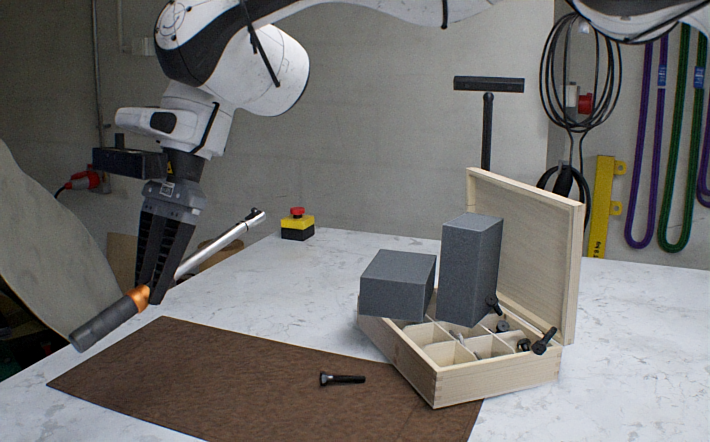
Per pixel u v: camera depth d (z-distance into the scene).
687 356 0.969
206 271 1.383
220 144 0.696
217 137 0.687
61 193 2.743
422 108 1.938
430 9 0.535
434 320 1.061
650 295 1.235
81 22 2.440
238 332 1.080
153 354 0.983
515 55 1.778
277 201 2.249
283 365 0.958
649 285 1.290
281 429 0.789
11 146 2.828
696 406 0.820
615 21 0.452
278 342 1.036
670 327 1.081
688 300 1.203
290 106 0.665
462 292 0.954
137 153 0.610
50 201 1.540
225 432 0.778
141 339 1.034
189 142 0.666
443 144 1.940
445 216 1.997
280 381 0.910
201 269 2.216
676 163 2.207
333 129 2.084
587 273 1.369
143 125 0.625
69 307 1.520
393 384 0.904
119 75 2.419
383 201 2.075
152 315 1.143
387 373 0.936
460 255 0.944
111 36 2.388
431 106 1.924
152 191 0.708
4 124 2.814
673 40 2.132
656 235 2.336
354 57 1.987
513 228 1.012
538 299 0.971
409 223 2.056
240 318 1.138
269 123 2.181
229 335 1.059
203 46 0.547
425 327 0.971
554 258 0.917
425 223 2.032
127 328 1.084
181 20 0.549
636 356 0.978
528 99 1.795
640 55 2.197
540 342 0.867
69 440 0.747
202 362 0.962
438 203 1.996
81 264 1.633
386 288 0.973
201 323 1.114
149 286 0.690
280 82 0.630
